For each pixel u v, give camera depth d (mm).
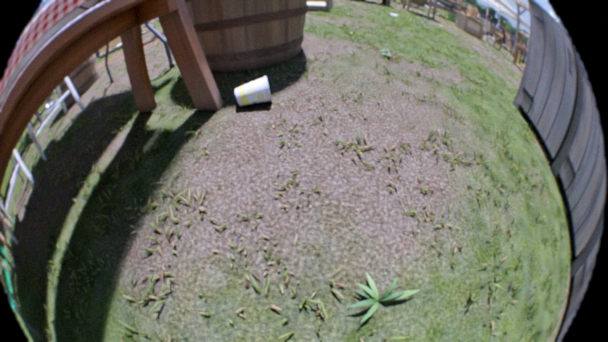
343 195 438
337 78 737
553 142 419
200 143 548
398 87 710
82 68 970
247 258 365
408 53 981
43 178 525
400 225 391
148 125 620
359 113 602
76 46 201
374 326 283
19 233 300
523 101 646
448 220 386
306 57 870
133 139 589
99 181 486
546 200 363
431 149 510
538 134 593
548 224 318
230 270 352
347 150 513
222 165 497
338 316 300
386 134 547
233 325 292
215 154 520
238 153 518
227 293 326
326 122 578
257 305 315
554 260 234
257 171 482
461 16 2463
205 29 644
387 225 393
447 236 366
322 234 390
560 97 273
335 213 414
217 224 406
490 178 448
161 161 517
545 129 479
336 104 630
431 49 1112
